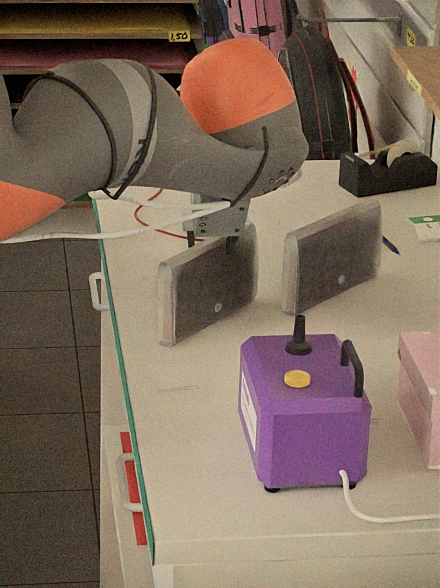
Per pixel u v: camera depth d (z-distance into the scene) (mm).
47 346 4194
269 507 1827
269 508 1825
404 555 1806
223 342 2192
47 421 3846
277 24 3650
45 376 4047
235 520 1801
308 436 1817
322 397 1815
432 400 1874
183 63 4660
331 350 1920
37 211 1673
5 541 3390
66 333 4265
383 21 3051
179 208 1840
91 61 1758
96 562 3332
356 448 1831
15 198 1642
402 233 2552
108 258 2430
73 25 4607
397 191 2713
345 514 1819
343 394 1823
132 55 4714
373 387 2090
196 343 2187
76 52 4724
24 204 1653
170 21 4674
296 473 1835
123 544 2628
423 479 1891
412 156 2706
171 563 1773
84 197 4797
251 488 1862
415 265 2442
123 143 1729
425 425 1920
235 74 1854
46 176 1669
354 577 1809
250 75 1857
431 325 2259
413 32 2962
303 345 1908
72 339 4235
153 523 1791
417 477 1895
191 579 1784
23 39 4825
